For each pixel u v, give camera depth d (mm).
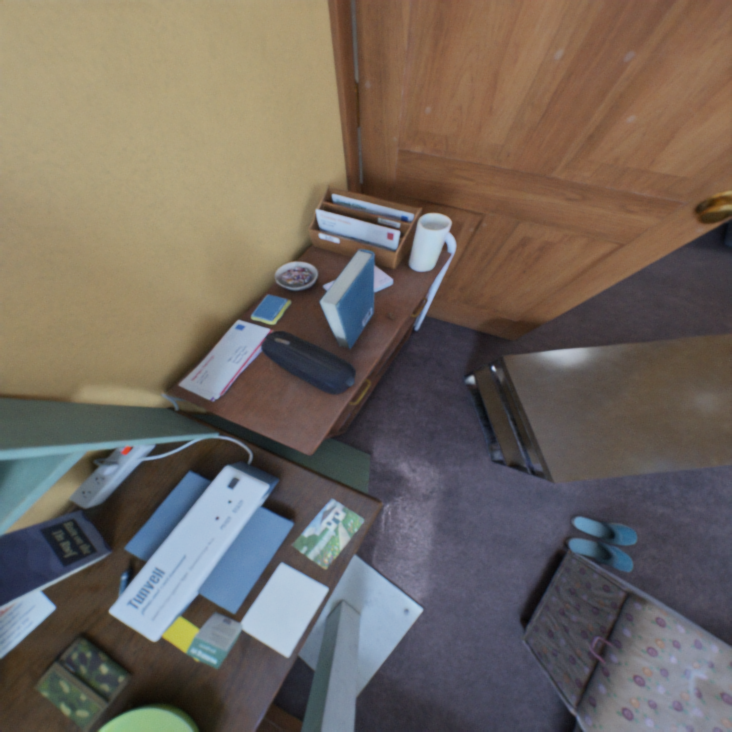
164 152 354
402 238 612
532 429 848
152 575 413
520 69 466
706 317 1485
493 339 1460
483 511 1130
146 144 333
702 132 462
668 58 402
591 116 491
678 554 1055
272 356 485
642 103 454
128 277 401
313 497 510
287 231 650
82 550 452
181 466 539
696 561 1044
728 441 820
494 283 1039
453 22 441
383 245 646
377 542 1094
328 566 466
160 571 415
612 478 1169
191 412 723
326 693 666
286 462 537
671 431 836
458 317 1401
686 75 411
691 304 1522
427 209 819
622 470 794
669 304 1525
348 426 1287
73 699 396
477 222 804
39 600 455
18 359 343
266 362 586
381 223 632
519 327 1283
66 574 410
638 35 391
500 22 424
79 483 534
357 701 910
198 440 559
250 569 443
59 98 259
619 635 712
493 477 1182
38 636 437
